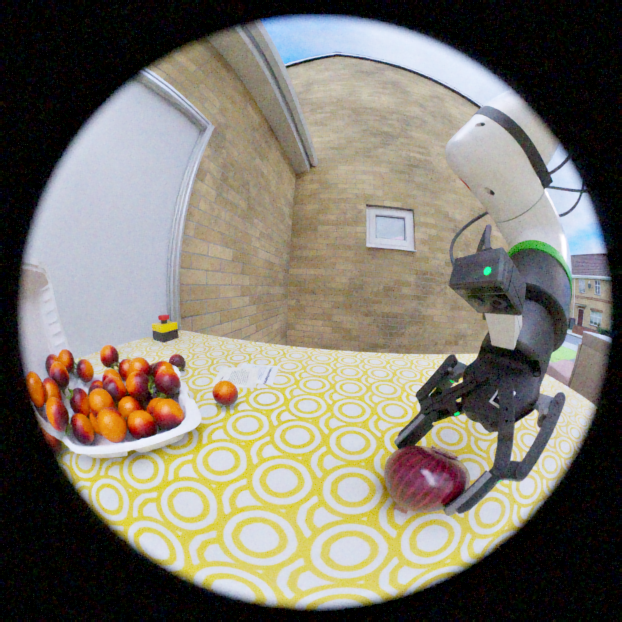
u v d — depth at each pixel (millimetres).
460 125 1243
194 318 751
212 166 652
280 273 1857
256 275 1353
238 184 917
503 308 71
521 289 60
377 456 148
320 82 1540
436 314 1872
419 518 61
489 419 72
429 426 125
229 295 1032
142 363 164
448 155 116
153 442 92
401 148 1634
